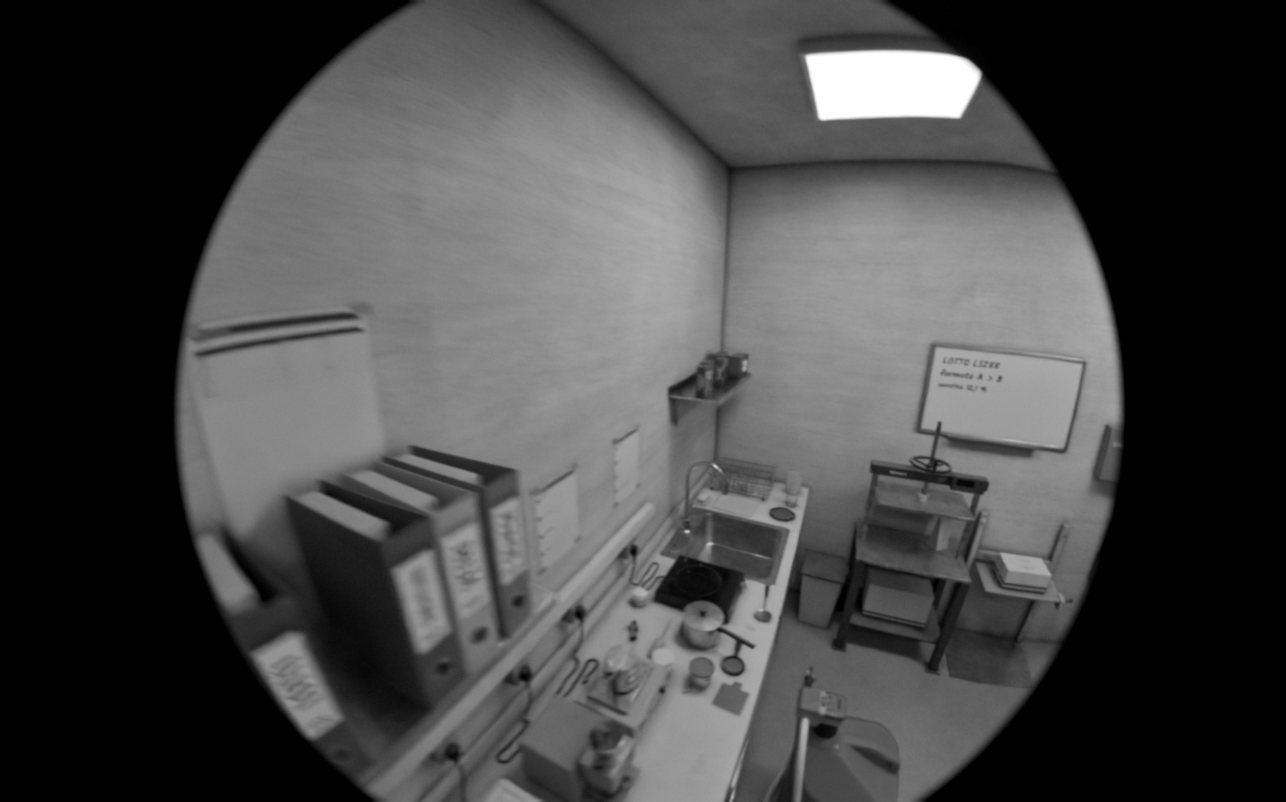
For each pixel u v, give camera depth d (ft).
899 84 3.971
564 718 3.520
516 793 2.957
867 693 7.286
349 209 2.134
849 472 8.927
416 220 2.535
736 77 4.477
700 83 4.670
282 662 1.230
